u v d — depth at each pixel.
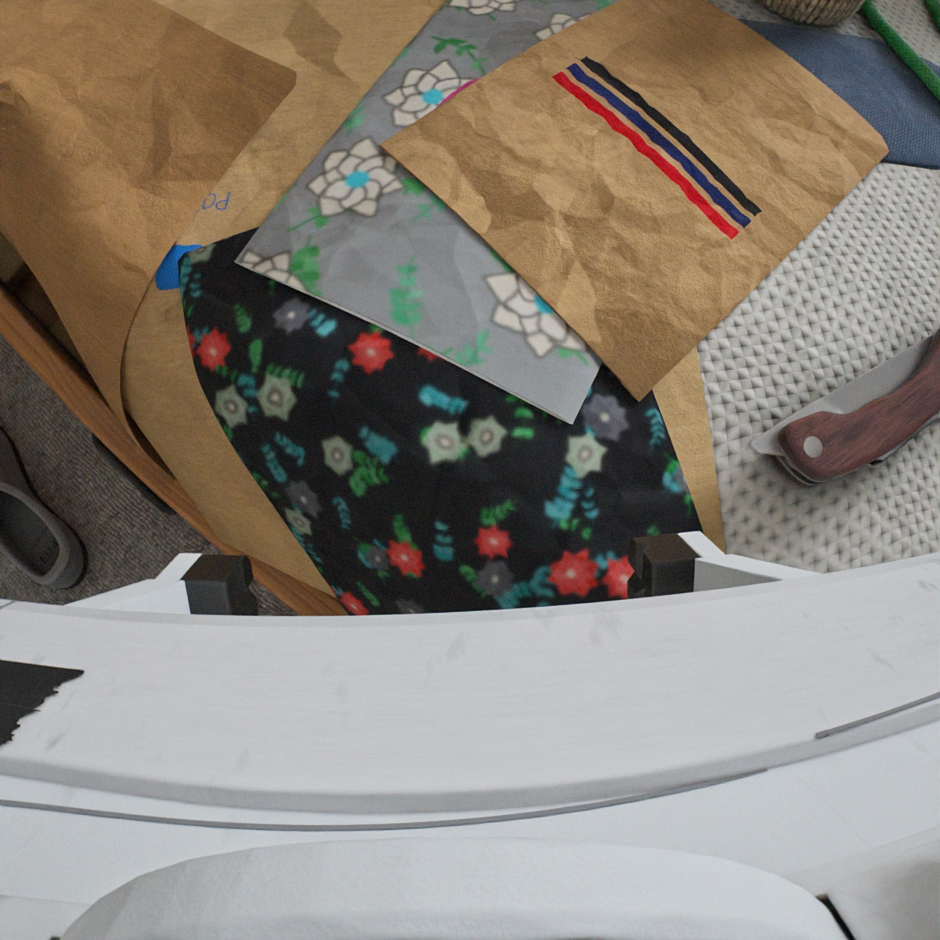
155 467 0.374
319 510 0.245
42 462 0.721
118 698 0.062
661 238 0.256
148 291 0.255
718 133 0.275
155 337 0.255
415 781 0.053
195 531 0.712
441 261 0.244
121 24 0.262
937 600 0.078
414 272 0.241
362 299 0.236
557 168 0.260
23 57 0.240
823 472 0.214
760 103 0.284
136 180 0.253
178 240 0.257
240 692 0.066
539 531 0.224
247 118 0.272
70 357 0.432
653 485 0.230
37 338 0.394
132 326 0.258
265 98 0.276
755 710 0.061
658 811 0.051
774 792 0.051
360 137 0.268
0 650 0.067
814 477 0.217
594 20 0.293
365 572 0.251
